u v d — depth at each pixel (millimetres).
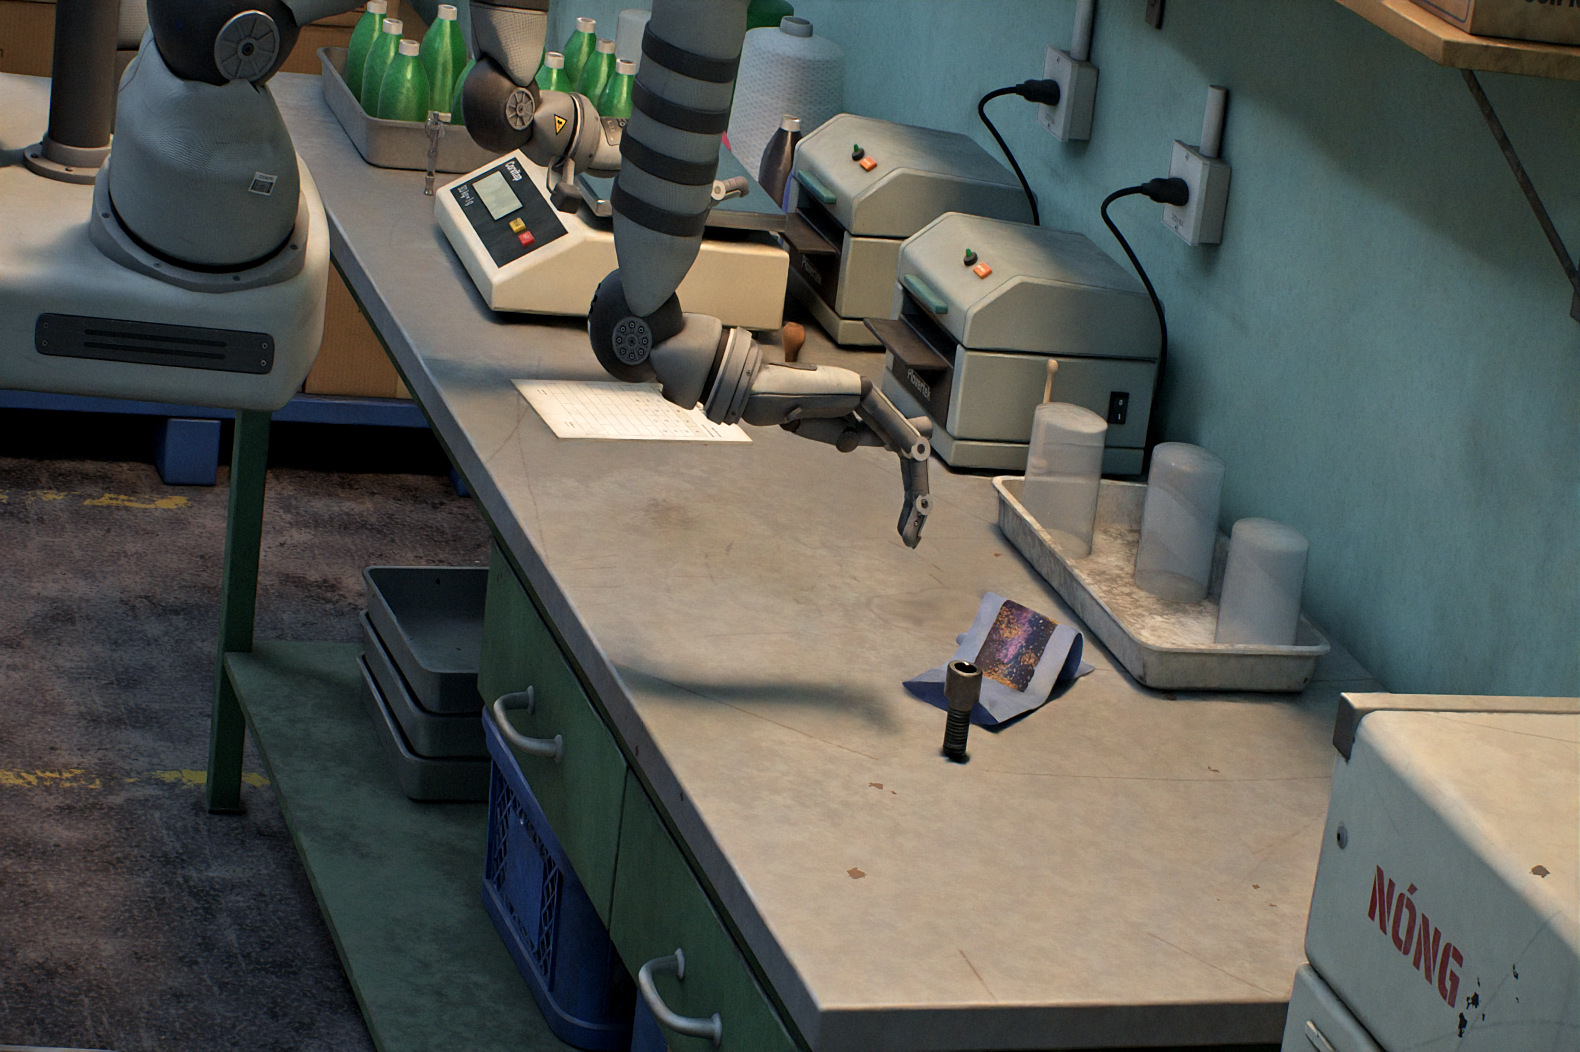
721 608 2994
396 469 5754
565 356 3527
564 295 3588
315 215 2805
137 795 4519
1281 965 2562
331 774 4191
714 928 2663
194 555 5273
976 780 2765
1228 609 3197
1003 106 3959
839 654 2949
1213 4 3476
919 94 4194
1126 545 3307
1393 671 3120
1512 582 2937
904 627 3030
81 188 2760
